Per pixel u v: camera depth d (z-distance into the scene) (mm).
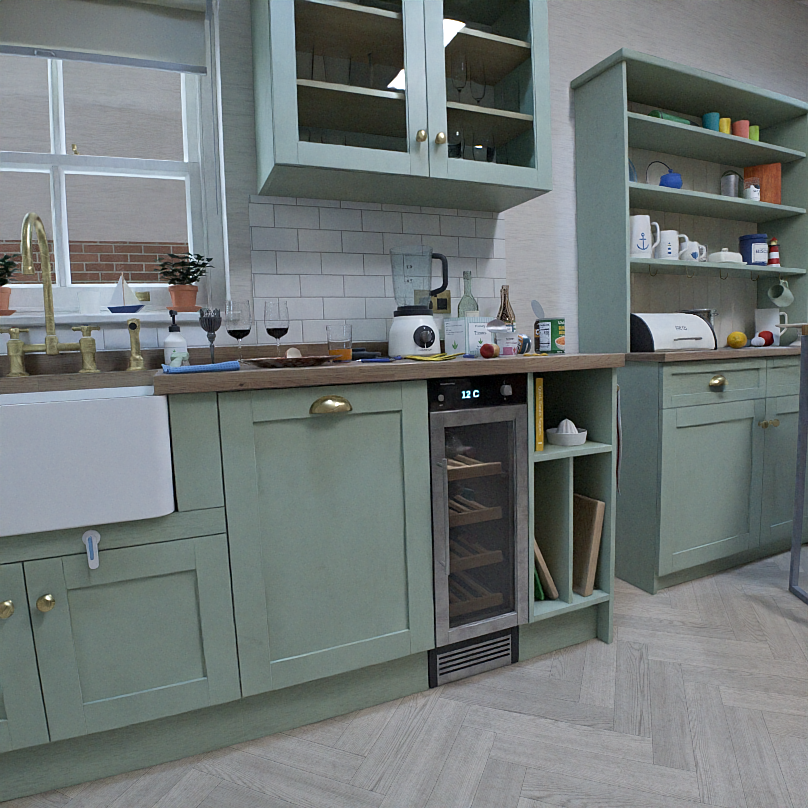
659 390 1914
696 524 2039
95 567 1087
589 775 1156
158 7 1631
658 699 1400
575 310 2269
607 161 2051
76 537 1079
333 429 1284
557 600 1643
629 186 2002
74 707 1098
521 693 1461
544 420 1911
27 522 1021
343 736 1316
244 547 1215
